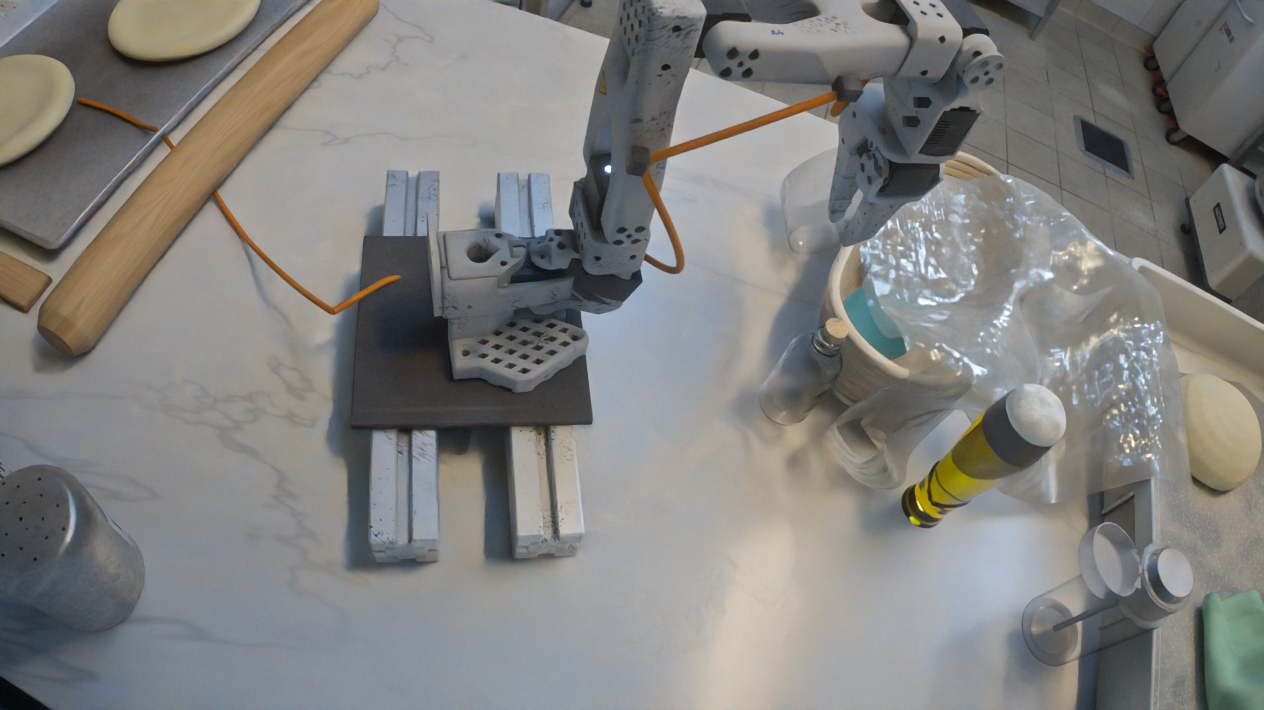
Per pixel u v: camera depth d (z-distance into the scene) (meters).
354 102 0.661
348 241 0.580
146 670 0.392
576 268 0.463
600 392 0.551
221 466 0.468
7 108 0.570
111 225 0.492
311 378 0.514
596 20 2.288
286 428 0.491
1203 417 0.585
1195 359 0.682
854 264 0.616
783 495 0.534
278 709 0.400
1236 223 1.998
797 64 0.331
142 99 0.621
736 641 0.473
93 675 0.382
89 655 0.387
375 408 0.461
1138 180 2.464
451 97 0.685
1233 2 2.339
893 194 0.444
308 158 0.617
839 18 0.342
